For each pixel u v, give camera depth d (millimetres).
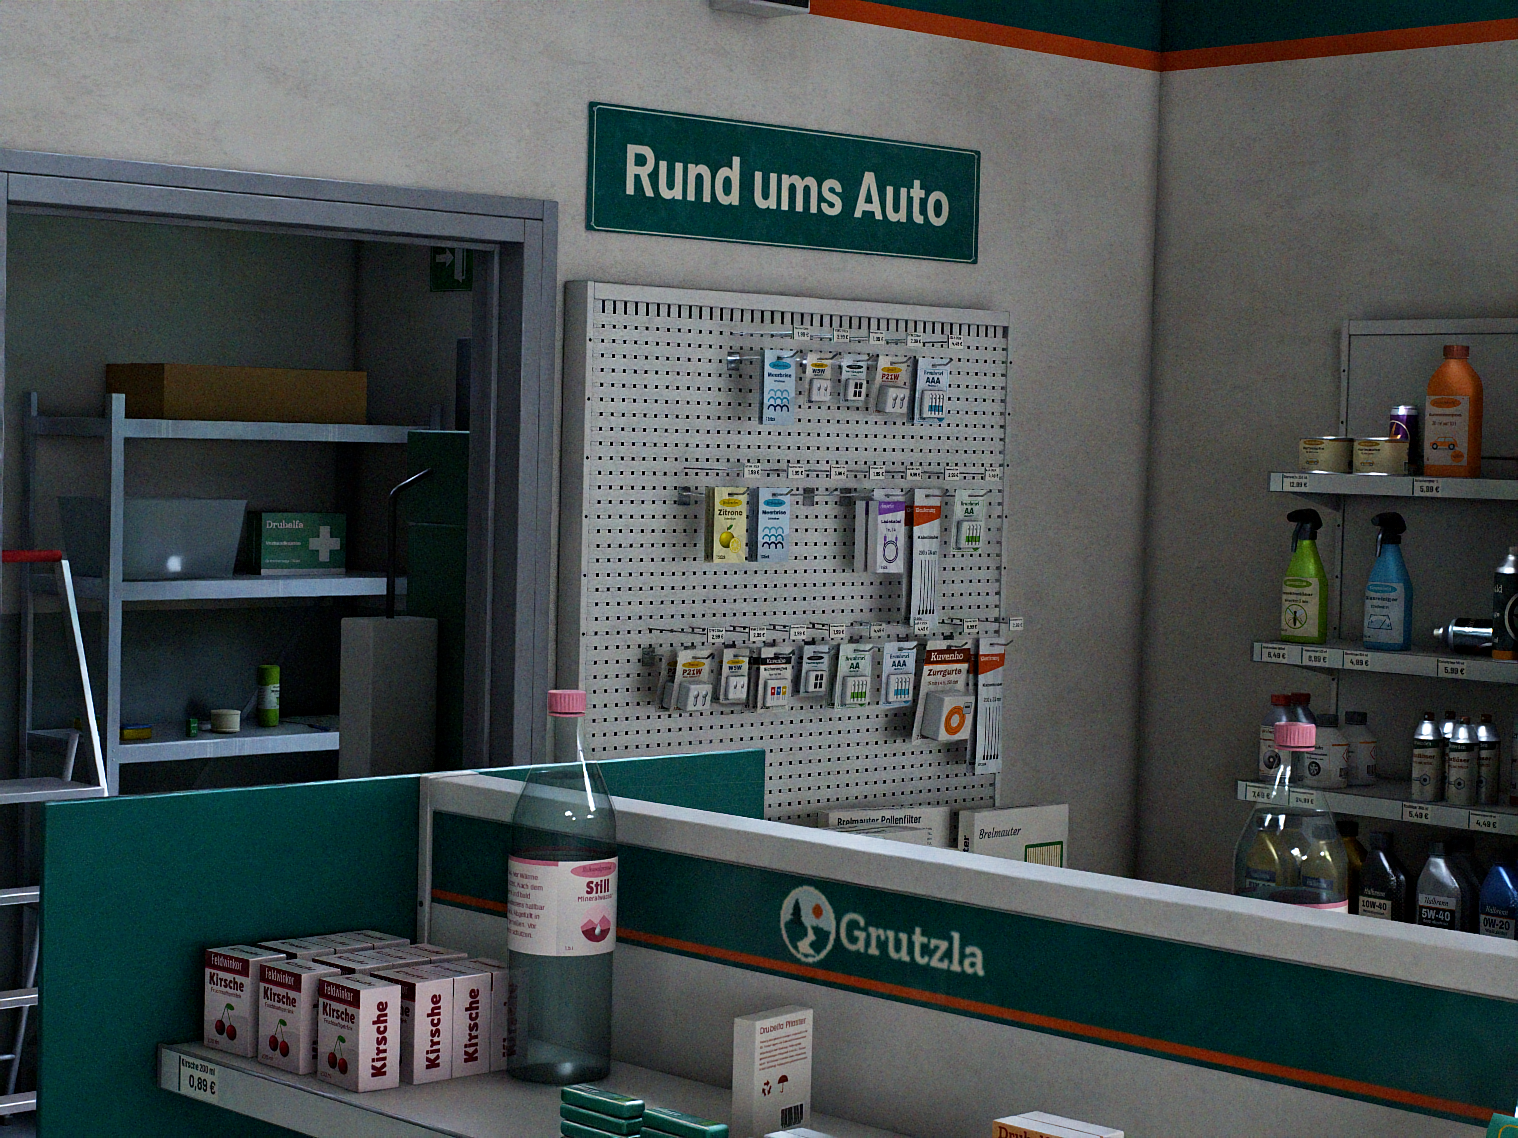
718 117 5274
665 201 5191
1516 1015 1912
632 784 2933
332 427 7626
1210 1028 2091
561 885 2429
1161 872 6147
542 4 4984
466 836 2703
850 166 5505
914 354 5568
